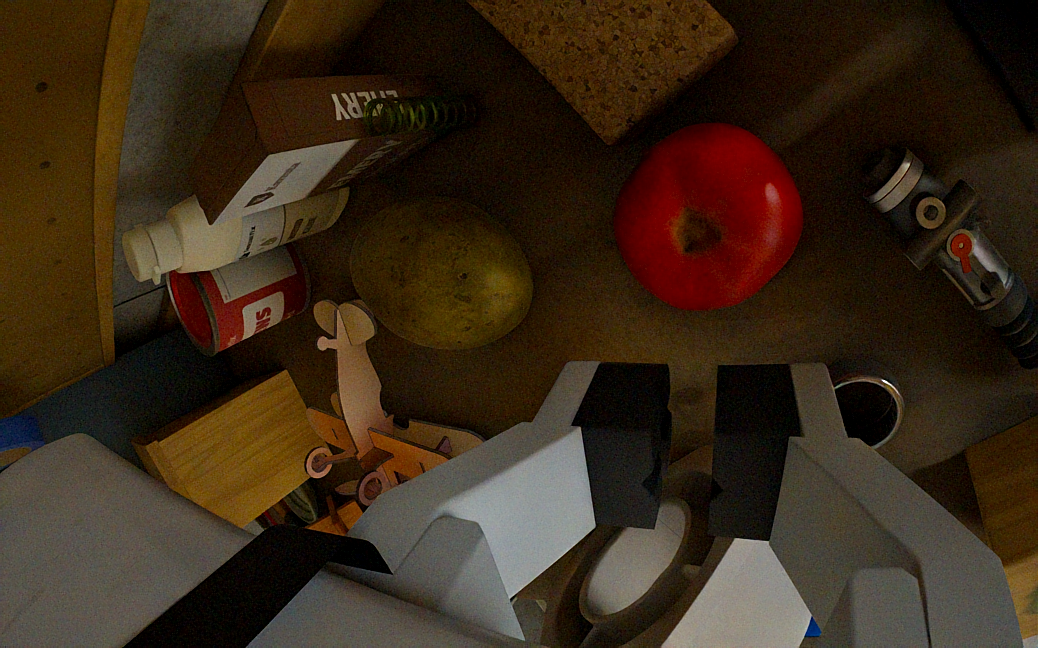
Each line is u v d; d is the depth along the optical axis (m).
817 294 0.163
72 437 0.059
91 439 0.060
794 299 0.169
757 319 0.182
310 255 0.344
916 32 0.104
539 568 0.055
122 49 0.131
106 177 0.191
